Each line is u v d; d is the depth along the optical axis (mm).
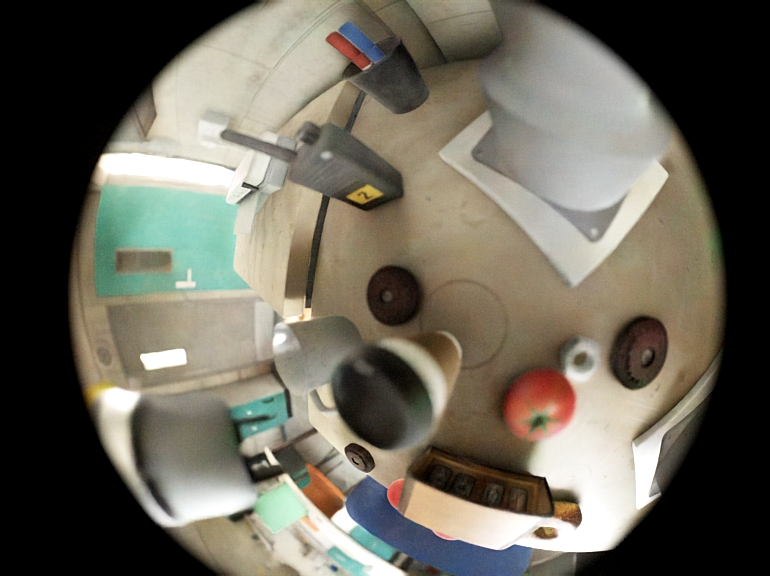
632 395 68
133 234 428
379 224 206
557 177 72
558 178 72
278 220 277
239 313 1675
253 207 275
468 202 151
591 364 90
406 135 179
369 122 210
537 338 126
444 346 126
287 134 297
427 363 94
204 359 1349
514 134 68
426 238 176
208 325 1370
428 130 163
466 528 80
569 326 111
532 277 127
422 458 146
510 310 139
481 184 133
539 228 112
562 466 98
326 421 297
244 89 156
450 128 150
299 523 1055
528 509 72
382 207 203
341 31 56
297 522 1059
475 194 147
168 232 707
